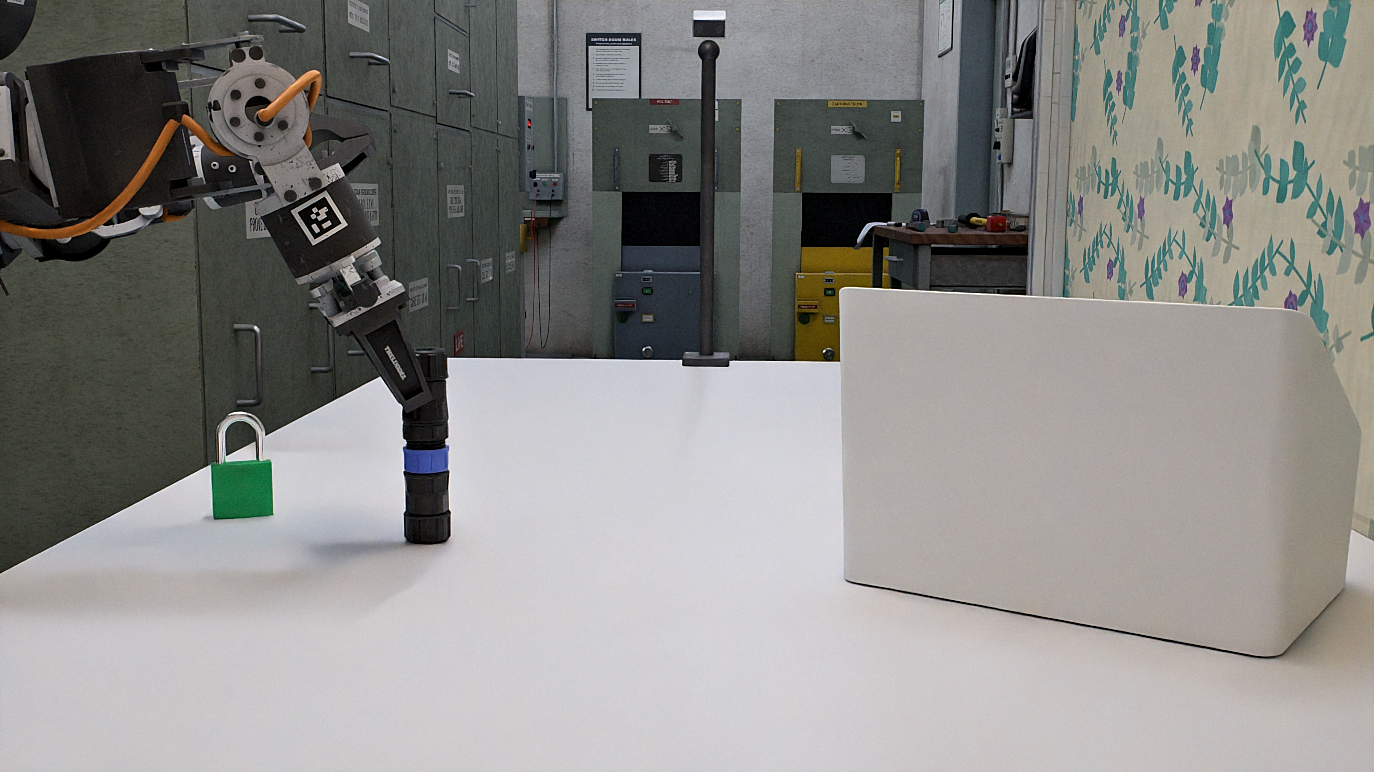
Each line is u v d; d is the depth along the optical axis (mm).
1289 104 1080
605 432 1323
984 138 7170
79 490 2321
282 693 636
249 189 845
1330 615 764
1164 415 701
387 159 3581
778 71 8460
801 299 7377
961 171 7195
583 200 8588
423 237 4043
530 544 904
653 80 8480
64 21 2215
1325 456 726
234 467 965
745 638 717
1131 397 709
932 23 8058
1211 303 1252
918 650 700
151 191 827
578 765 558
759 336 8686
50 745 576
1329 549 763
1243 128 1178
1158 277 1410
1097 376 718
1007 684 653
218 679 653
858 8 8401
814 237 7477
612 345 7567
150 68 825
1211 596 700
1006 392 747
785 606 773
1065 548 740
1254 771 557
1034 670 672
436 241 4235
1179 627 712
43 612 755
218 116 812
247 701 626
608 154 7425
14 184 809
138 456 2311
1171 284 1368
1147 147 1454
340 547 894
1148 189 1448
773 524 963
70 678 654
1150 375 702
